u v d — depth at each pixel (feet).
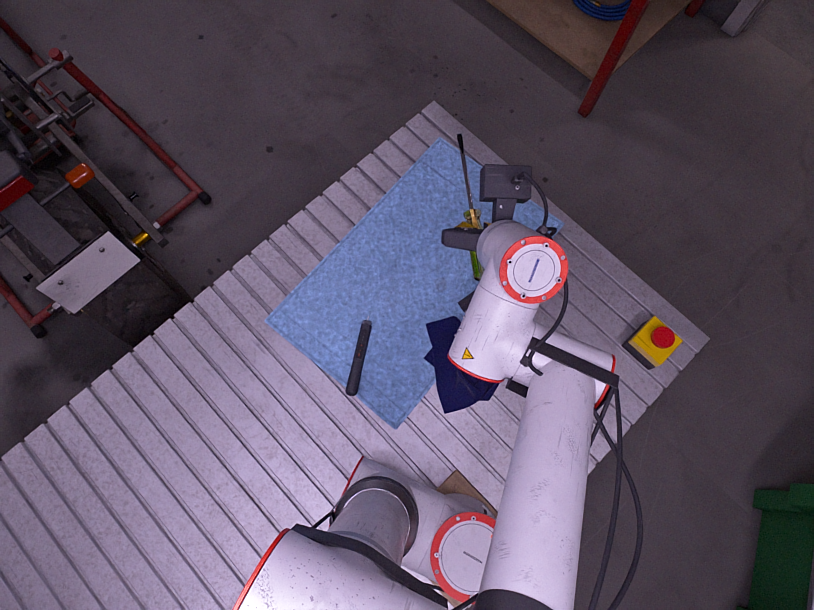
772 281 6.166
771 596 4.938
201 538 3.105
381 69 7.039
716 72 7.015
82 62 7.081
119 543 3.099
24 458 3.238
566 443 1.729
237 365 3.402
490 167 2.385
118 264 4.071
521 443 1.789
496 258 2.054
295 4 7.357
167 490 3.184
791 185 6.528
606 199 6.477
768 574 5.066
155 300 4.460
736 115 6.821
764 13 7.296
